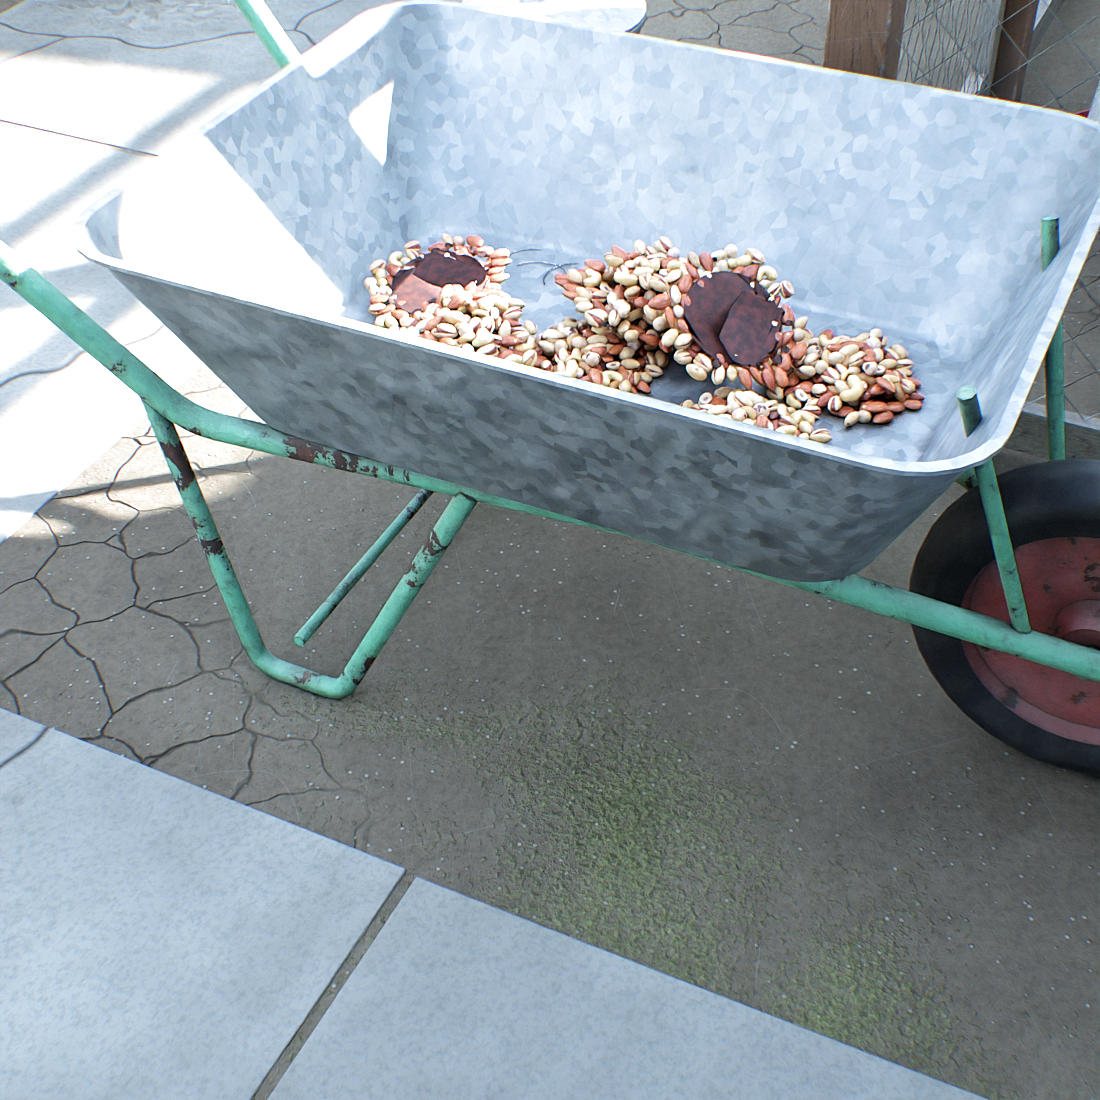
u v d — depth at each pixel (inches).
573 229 68.43
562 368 60.29
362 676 64.11
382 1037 53.40
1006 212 60.86
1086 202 56.69
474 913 57.22
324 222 64.55
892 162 62.19
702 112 64.78
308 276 63.64
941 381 60.94
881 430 58.59
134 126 106.30
